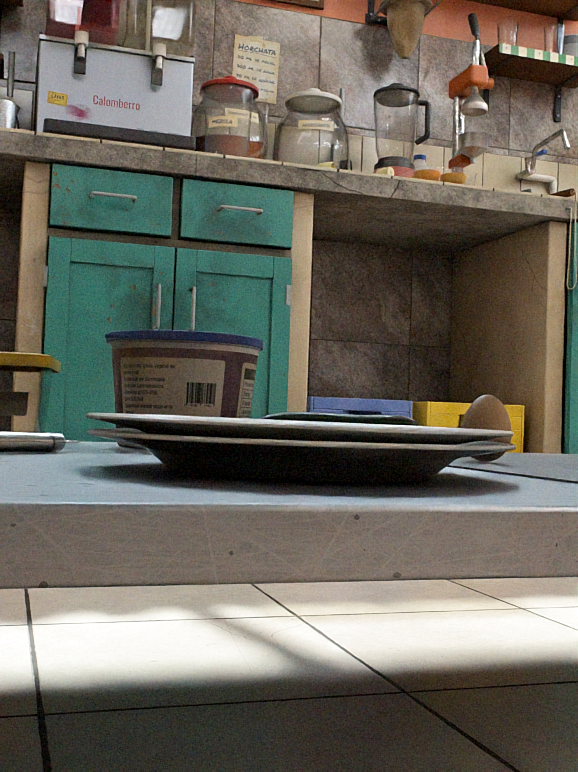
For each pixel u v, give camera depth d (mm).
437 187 2419
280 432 431
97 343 2154
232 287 2257
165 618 1127
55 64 2337
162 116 2417
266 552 339
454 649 1022
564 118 3266
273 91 2931
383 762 675
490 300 2854
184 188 2226
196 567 330
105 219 2166
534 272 2622
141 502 329
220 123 2390
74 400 2135
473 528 365
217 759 669
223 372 852
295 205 2334
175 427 450
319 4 2970
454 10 3142
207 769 649
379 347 3030
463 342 3011
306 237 2341
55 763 650
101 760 659
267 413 2277
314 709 793
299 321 2331
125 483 415
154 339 835
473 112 2845
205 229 2239
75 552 318
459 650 1018
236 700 810
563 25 3274
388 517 354
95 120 2364
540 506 376
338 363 2984
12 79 2659
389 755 689
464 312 3014
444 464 504
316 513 345
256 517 338
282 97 2947
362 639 1054
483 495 419
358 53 3030
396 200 2401
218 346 846
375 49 3049
